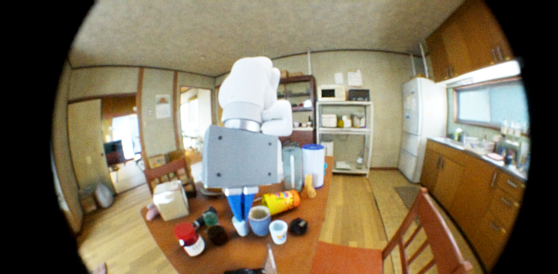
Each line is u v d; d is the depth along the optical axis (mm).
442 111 1196
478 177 334
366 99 1841
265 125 750
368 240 866
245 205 208
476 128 547
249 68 216
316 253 494
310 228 377
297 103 2679
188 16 835
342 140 2515
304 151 623
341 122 2121
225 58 2315
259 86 226
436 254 115
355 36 1618
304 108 2358
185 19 861
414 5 529
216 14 994
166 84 2001
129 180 1521
